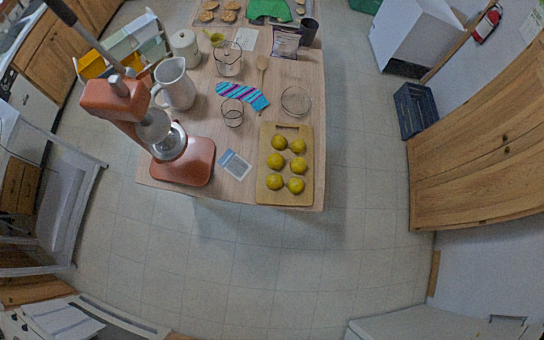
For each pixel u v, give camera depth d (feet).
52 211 3.697
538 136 0.962
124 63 5.145
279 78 2.972
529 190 1.040
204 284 4.029
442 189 3.192
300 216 4.597
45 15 3.692
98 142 5.228
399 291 3.721
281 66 3.051
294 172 2.409
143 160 2.543
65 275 3.779
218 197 2.393
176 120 2.658
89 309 2.880
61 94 5.155
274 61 3.084
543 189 0.742
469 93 3.583
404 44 4.729
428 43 4.419
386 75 6.063
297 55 3.134
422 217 3.653
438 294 3.128
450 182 3.006
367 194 4.734
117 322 2.891
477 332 0.975
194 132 2.679
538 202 0.792
